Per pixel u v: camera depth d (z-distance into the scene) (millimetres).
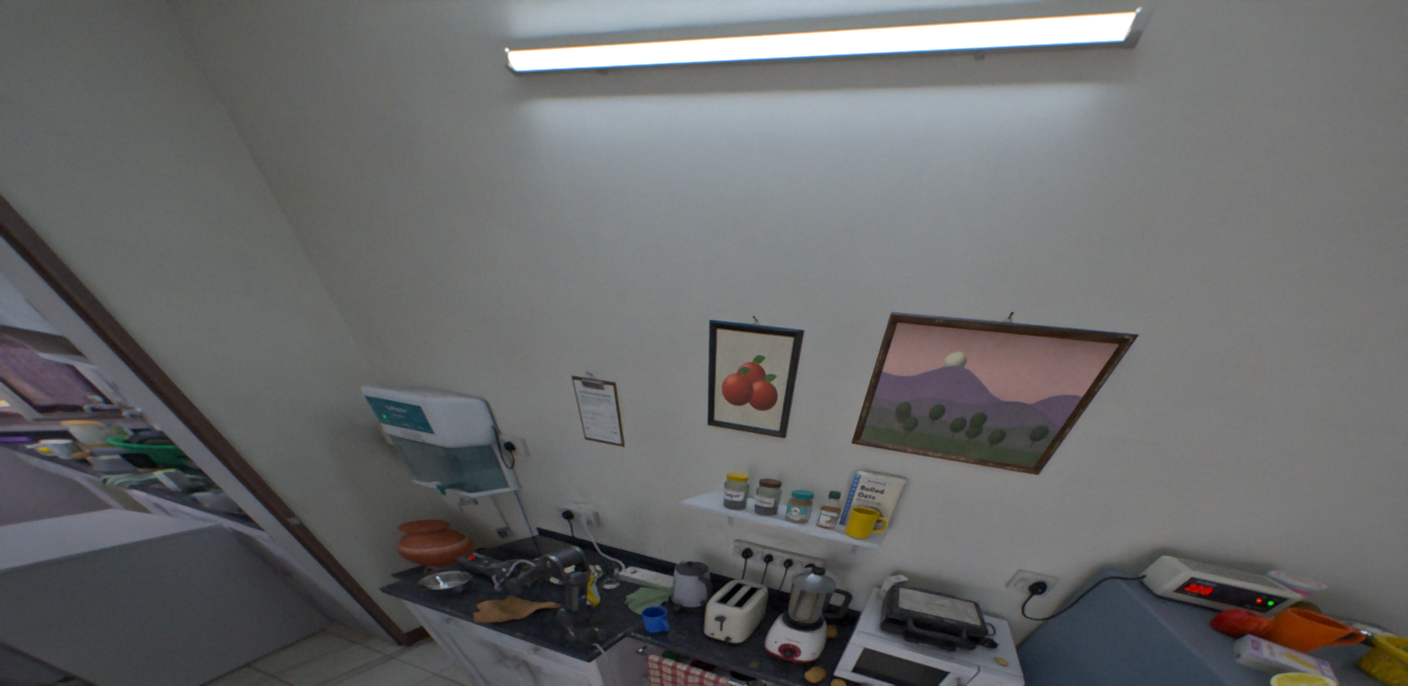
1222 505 836
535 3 680
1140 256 646
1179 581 777
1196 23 503
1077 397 789
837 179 702
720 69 661
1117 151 586
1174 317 678
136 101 876
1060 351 751
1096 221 637
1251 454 765
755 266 827
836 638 1315
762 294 857
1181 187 588
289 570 1706
